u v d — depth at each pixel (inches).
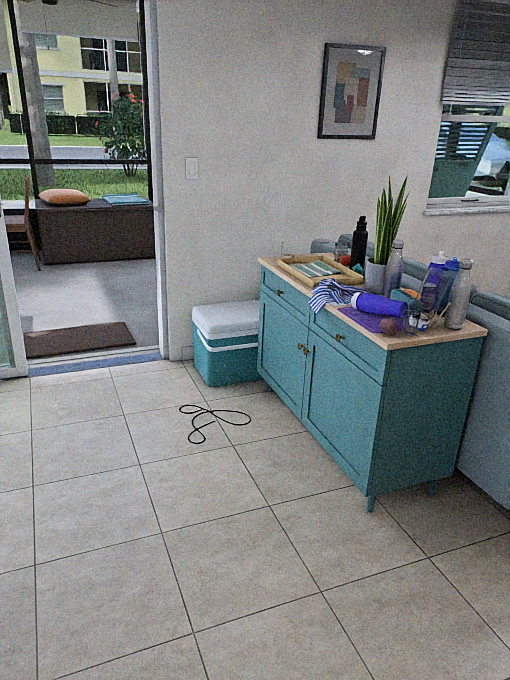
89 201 220.53
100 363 133.70
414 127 136.23
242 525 84.02
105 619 68.18
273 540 81.36
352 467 87.11
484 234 158.72
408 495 92.06
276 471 96.73
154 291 186.79
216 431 107.89
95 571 74.97
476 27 130.24
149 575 74.62
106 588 72.44
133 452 100.48
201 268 129.65
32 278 195.14
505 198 160.77
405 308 79.10
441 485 94.87
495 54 135.06
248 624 68.18
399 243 84.15
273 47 116.01
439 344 76.85
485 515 88.27
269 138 123.40
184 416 112.65
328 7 117.07
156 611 69.45
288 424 111.22
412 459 84.55
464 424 87.35
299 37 117.22
